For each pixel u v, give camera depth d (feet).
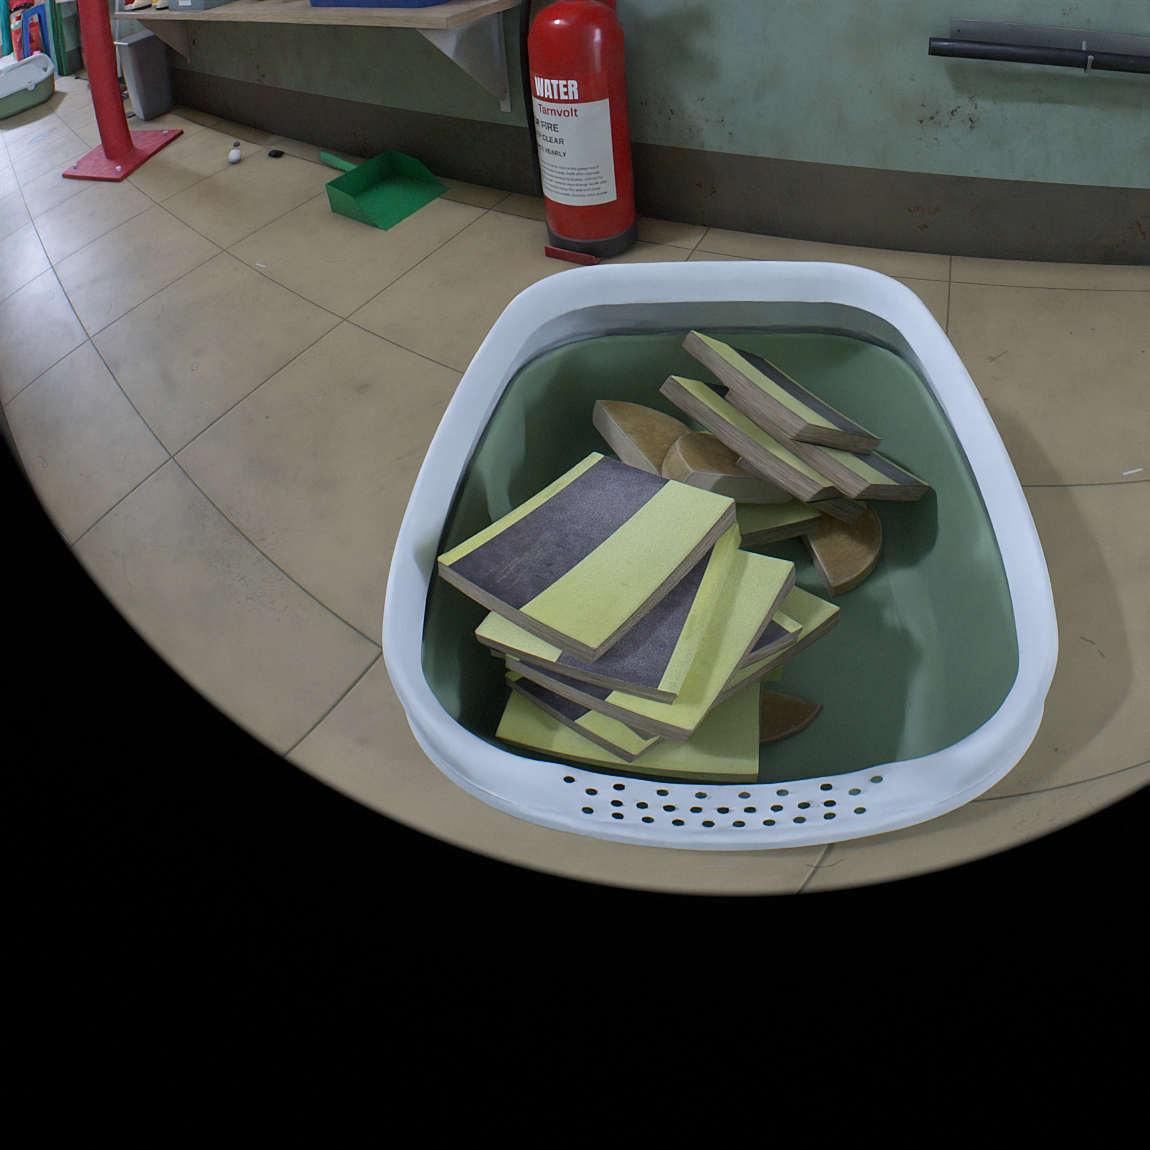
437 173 4.188
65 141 4.111
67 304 1.873
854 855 0.405
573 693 0.657
